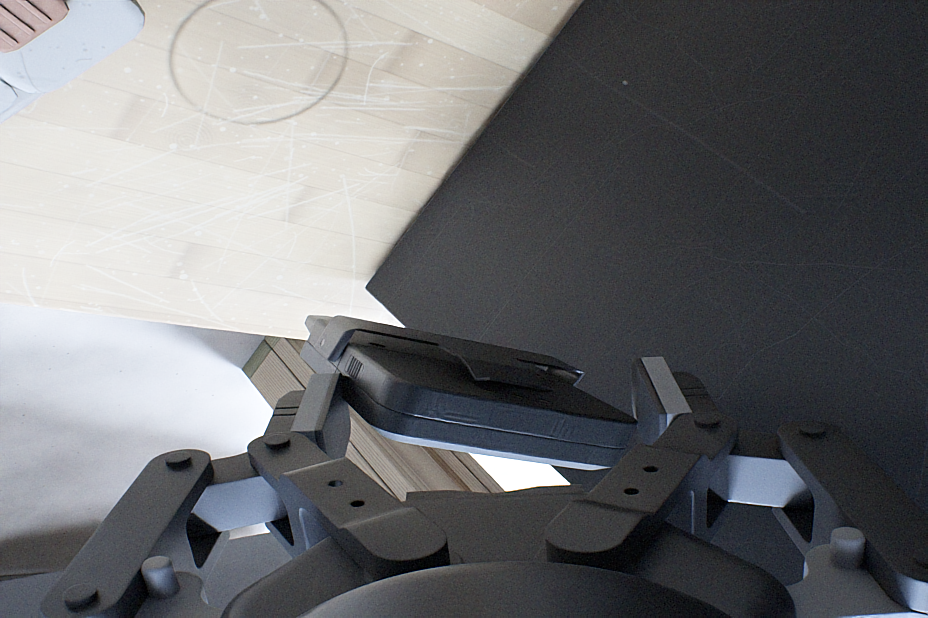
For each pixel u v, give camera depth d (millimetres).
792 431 197
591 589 118
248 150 372
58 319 1534
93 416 1713
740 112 327
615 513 159
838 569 162
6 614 1596
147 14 318
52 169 341
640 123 355
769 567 289
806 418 290
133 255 382
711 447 192
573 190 370
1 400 1595
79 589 157
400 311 424
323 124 379
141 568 164
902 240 281
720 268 320
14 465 1710
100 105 332
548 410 229
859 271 288
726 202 323
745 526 296
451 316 402
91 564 166
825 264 296
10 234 351
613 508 161
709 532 195
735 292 314
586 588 118
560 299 364
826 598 155
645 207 346
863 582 158
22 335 1524
